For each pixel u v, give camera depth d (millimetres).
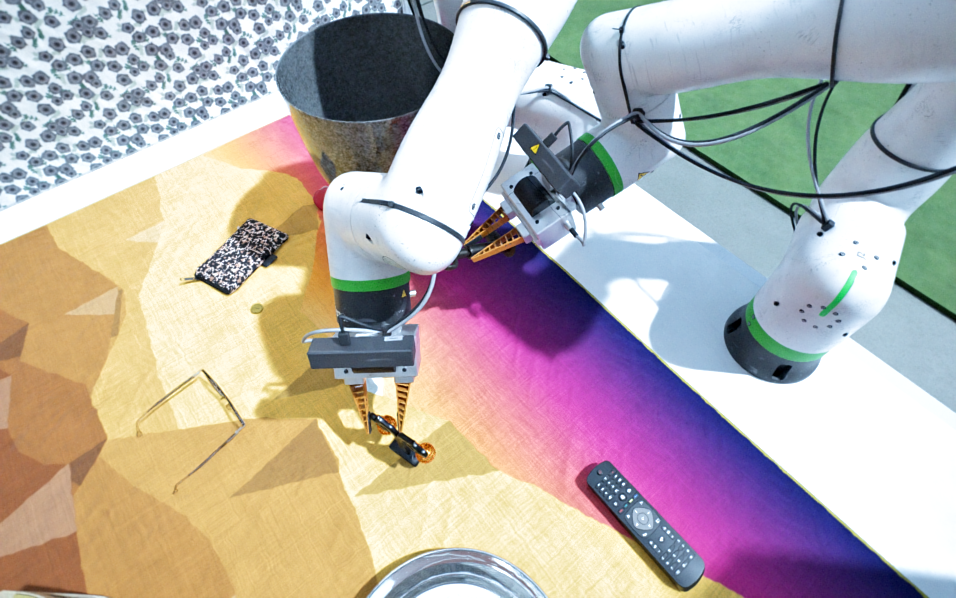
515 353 862
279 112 1257
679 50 549
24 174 1071
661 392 816
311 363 581
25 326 918
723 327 882
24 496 750
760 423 785
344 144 694
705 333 876
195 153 1178
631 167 692
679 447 766
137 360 873
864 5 434
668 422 788
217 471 763
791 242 746
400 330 667
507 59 502
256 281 962
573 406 806
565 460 759
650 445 769
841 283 637
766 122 511
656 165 710
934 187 674
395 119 663
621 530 703
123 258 1003
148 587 679
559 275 952
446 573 660
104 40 1006
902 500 717
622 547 691
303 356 869
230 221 1050
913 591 654
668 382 825
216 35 1129
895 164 665
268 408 818
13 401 836
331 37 817
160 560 696
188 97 1178
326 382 841
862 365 835
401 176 488
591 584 668
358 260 592
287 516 725
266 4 1152
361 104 926
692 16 536
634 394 815
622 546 692
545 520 713
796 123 2268
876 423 780
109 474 765
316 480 752
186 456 777
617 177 695
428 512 723
